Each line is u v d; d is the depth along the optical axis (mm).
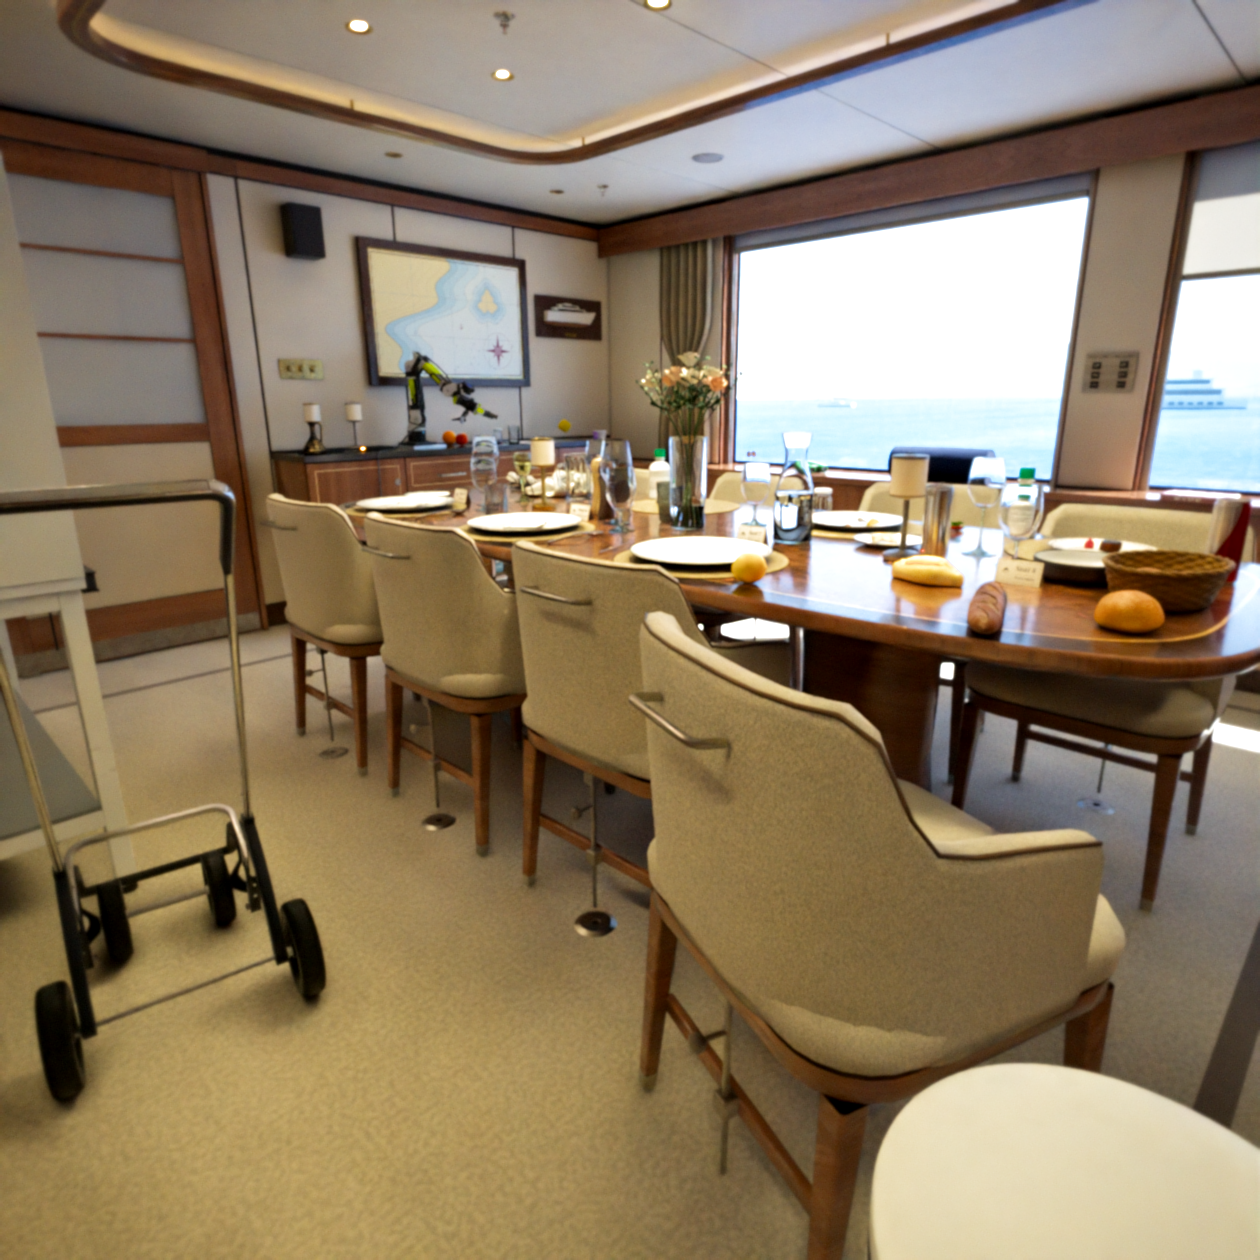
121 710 2914
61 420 3197
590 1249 1056
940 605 1343
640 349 5046
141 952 1632
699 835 942
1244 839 2018
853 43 2465
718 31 2378
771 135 3324
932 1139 544
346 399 4046
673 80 2742
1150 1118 558
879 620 1256
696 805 933
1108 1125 551
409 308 4176
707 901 958
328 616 2300
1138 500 3104
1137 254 3130
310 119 3097
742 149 3509
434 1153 1192
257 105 2946
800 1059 856
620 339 5149
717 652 1431
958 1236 480
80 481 3274
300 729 2670
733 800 850
